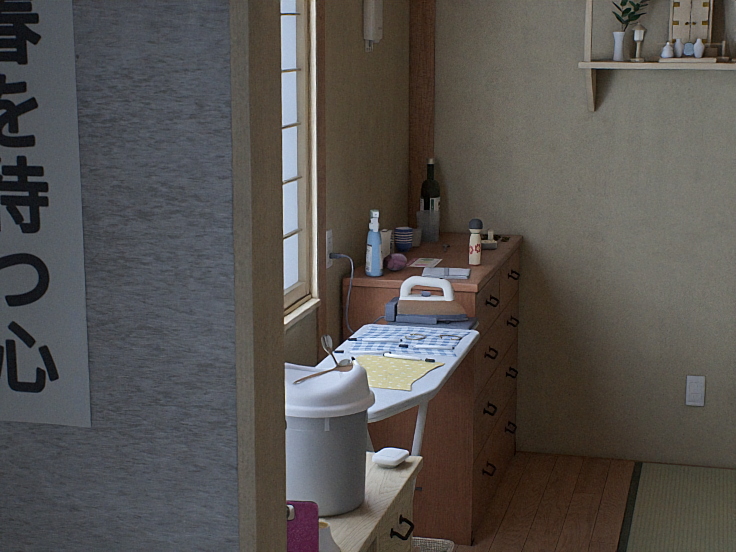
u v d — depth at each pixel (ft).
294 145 13.214
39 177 5.695
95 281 5.728
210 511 5.791
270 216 5.716
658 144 16.712
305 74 13.158
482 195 17.388
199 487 5.784
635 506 15.884
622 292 17.163
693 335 17.037
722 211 16.667
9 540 6.074
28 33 5.591
